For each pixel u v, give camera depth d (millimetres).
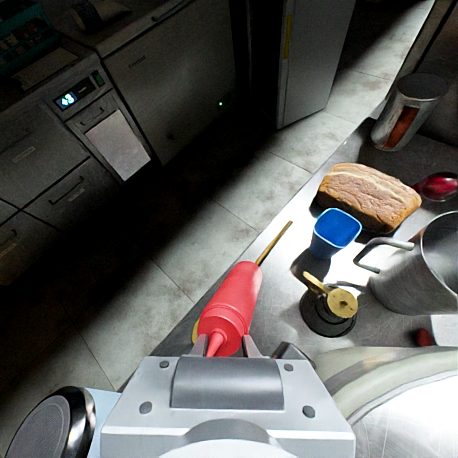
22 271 1376
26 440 179
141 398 112
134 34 1100
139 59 1182
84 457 169
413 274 273
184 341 410
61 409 184
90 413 185
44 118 1027
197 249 1430
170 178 1741
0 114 908
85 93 1088
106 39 1036
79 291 1433
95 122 1197
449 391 132
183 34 1274
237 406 106
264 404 106
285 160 1636
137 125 1427
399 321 370
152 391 117
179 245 1464
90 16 1053
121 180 1523
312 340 378
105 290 1407
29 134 984
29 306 1443
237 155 1734
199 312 428
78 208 1407
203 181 1673
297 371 136
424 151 506
